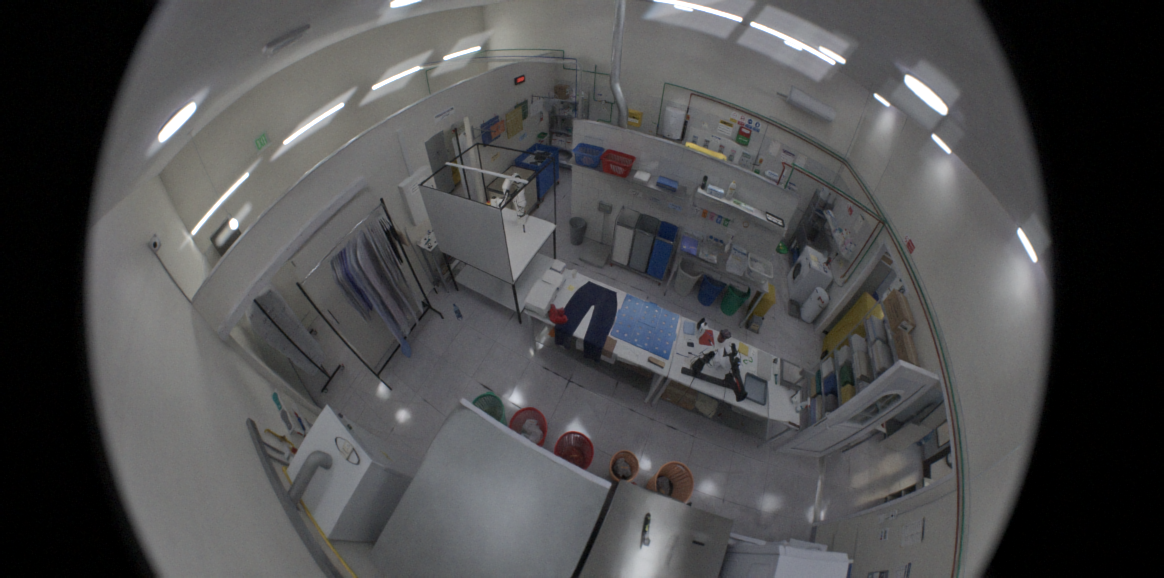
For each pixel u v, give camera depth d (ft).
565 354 11.823
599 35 15.130
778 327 13.406
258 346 7.510
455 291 14.710
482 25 17.155
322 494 3.547
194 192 4.297
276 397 5.735
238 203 6.923
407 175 10.785
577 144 13.493
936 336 3.919
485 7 16.091
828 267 12.485
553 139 21.084
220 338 4.246
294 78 7.416
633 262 14.991
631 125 18.709
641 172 12.588
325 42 6.659
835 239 11.775
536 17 15.651
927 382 3.699
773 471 8.938
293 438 5.264
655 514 4.969
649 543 4.556
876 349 6.522
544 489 4.126
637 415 10.929
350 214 8.528
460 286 14.925
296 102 8.141
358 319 10.204
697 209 12.505
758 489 8.595
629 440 10.313
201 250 5.323
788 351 12.455
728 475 9.146
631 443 10.237
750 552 3.808
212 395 2.514
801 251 14.335
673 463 8.125
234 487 1.714
